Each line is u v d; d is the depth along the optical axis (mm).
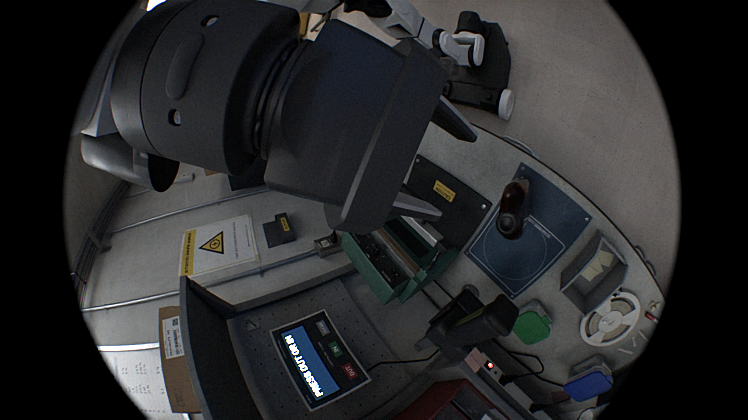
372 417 248
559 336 217
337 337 368
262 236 713
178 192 740
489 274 409
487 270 414
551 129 675
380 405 290
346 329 473
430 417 177
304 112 61
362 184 81
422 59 64
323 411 252
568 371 151
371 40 56
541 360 244
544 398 177
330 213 103
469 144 398
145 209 532
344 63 58
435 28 514
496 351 385
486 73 784
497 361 377
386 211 93
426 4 965
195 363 133
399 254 430
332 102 64
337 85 61
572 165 613
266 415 203
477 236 429
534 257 301
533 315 254
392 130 75
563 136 620
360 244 456
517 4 447
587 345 134
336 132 70
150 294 283
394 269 407
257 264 600
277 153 64
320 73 56
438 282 575
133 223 411
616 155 338
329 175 77
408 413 236
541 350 253
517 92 778
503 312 119
